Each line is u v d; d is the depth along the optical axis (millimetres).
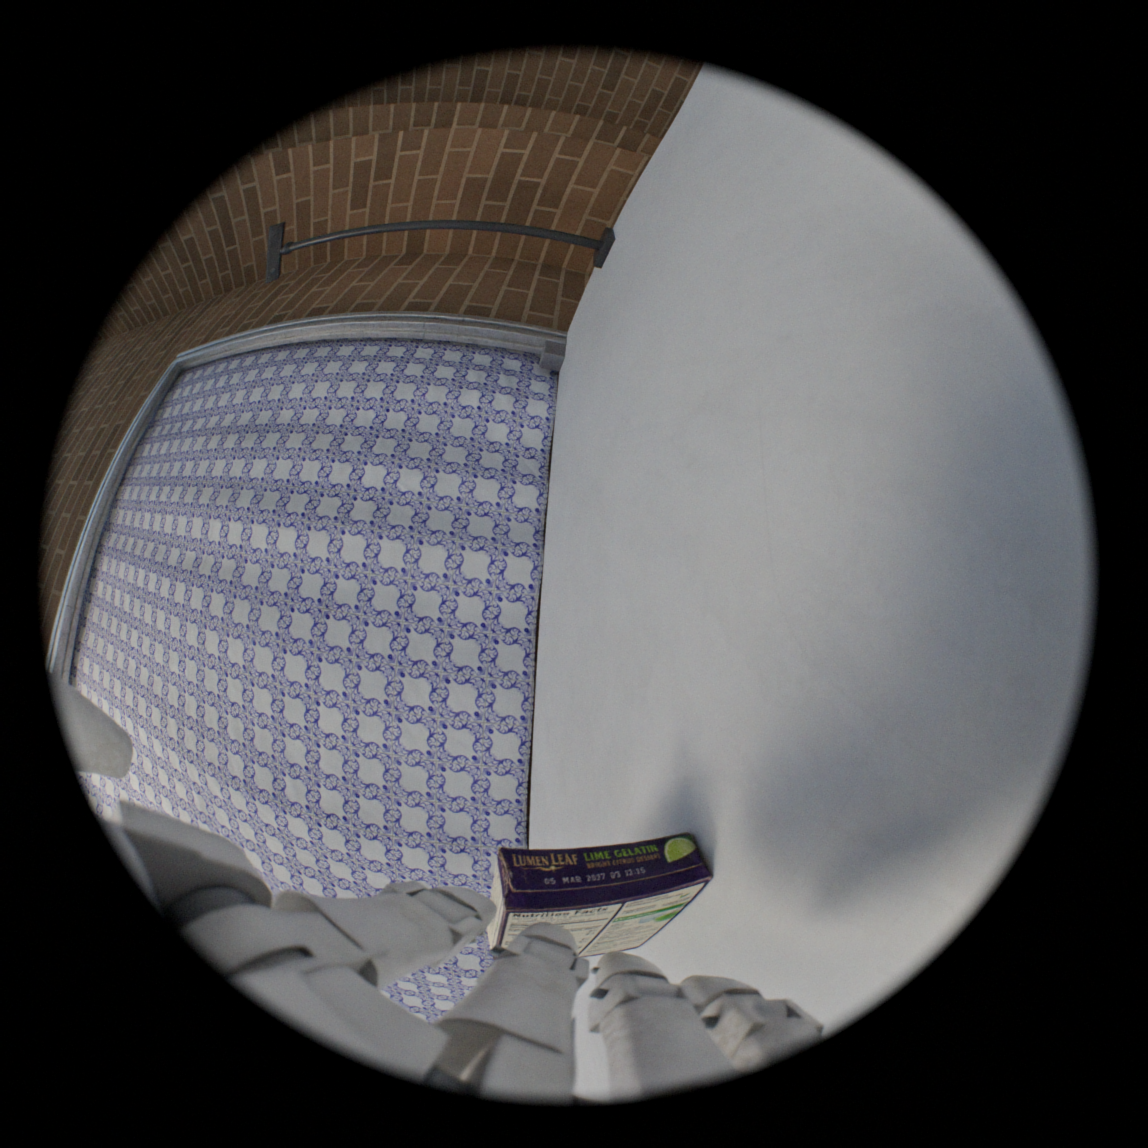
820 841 60
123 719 173
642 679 180
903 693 53
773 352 104
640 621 192
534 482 514
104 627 194
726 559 130
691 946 81
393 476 462
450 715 398
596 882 88
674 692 150
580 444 368
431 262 682
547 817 303
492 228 331
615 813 178
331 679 366
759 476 115
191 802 208
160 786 180
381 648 398
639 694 180
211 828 208
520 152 378
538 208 586
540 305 700
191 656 297
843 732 67
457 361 554
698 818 113
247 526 376
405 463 471
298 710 344
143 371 319
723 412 137
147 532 294
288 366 456
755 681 105
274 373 444
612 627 228
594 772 218
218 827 218
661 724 155
